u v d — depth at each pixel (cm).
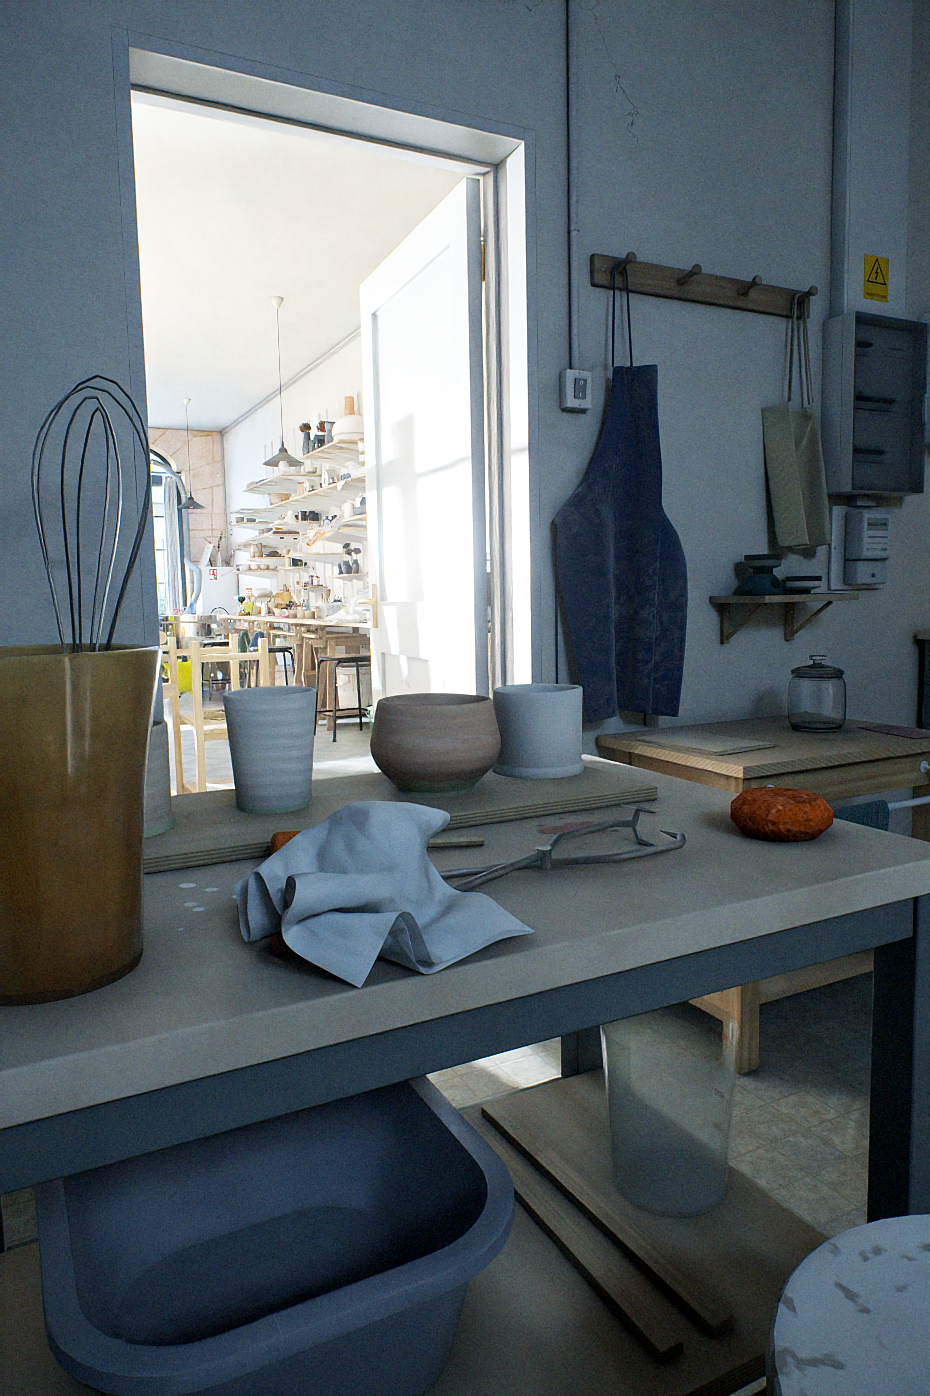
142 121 463.4
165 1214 73.2
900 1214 63.3
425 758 73.8
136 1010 40.5
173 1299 67.9
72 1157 37.4
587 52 214.4
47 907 40.8
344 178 531.4
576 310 215.9
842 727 232.7
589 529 218.4
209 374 989.9
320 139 205.9
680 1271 68.8
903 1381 42.9
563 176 214.1
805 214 249.4
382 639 303.0
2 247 163.2
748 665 253.0
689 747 204.0
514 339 218.0
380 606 302.9
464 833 69.2
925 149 268.7
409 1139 74.3
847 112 246.8
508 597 228.3
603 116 217.8
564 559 218.2
